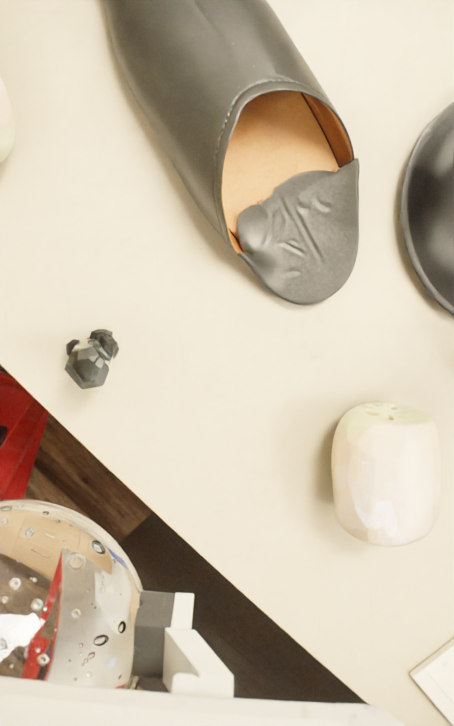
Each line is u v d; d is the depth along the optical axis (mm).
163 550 1421
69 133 392
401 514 399
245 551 459
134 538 1412
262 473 450
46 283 407
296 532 462
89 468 1376
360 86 410
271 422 444
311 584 471
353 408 428
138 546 1412
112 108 393
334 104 410
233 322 428
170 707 131
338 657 486
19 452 810
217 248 418
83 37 382
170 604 176
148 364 425
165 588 1438
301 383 442
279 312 431
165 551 1422
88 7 379
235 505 452
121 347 421
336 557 470
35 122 388
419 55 411
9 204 395
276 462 450
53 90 386
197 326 425
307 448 451
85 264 408
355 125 415
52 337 414
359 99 412
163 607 175
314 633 479
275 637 1498
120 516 1405
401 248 434
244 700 136
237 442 443
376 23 404
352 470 405
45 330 412
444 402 459
